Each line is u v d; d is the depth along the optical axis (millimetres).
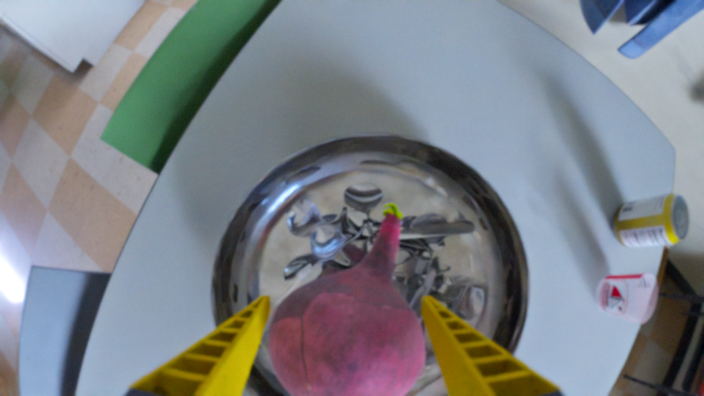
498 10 391
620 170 353
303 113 369
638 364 954
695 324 860
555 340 323
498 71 375
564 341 322
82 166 1146
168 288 342
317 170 346
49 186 1139
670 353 939
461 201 340
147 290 342
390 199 352
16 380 976
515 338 270
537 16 543
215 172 361
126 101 312
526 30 386
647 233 266
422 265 338
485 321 322
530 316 329
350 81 375
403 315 123
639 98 511
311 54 381
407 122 366
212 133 369
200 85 402
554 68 376
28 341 280
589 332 322
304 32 387
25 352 273
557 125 363
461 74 375
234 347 87
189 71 374
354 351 107
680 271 902
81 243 1095
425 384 318
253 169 361
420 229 318
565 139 360
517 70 375
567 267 336
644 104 511
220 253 297
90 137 1165
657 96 456
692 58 282
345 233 335
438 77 374
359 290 127
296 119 369
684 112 408
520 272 288
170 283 343
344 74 376
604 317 324
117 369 326
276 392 299
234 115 371
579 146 359
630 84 503
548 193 350
